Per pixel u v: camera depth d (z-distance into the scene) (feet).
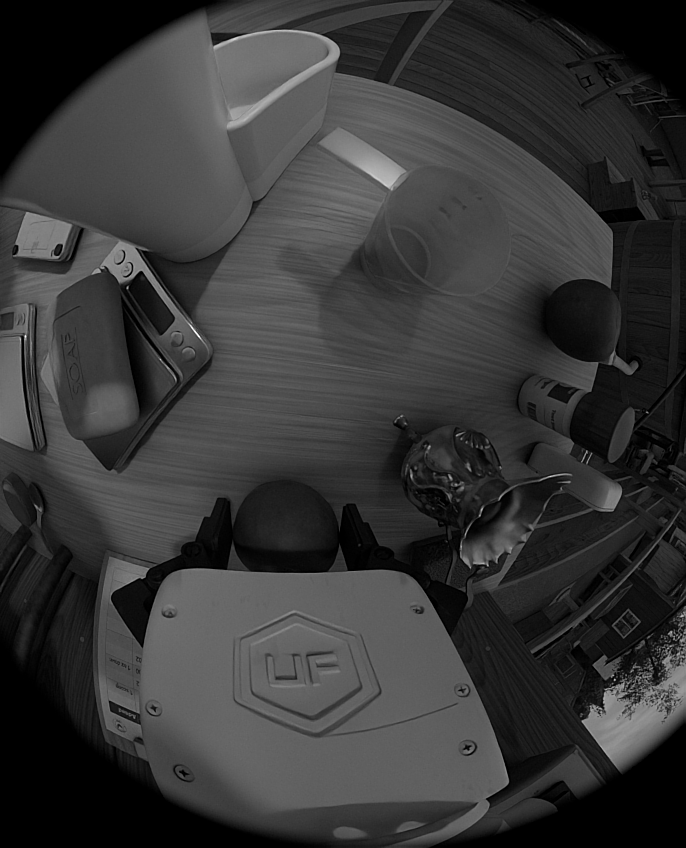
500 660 0.691
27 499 0.333
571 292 0.498
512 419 0.718
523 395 0.667
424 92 2.081
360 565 0.408
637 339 2.490
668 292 1.759
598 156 2.934
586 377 0.768
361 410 0.589
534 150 2.767
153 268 0.356
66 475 0.413
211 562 0.317
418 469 0.516
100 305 0.259
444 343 0.587
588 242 0.596
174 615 0.167
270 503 0.454
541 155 2.824
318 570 0.444
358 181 0.420
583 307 0.471
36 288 0.236
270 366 0.509
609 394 3.575
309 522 0.452
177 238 0.268
